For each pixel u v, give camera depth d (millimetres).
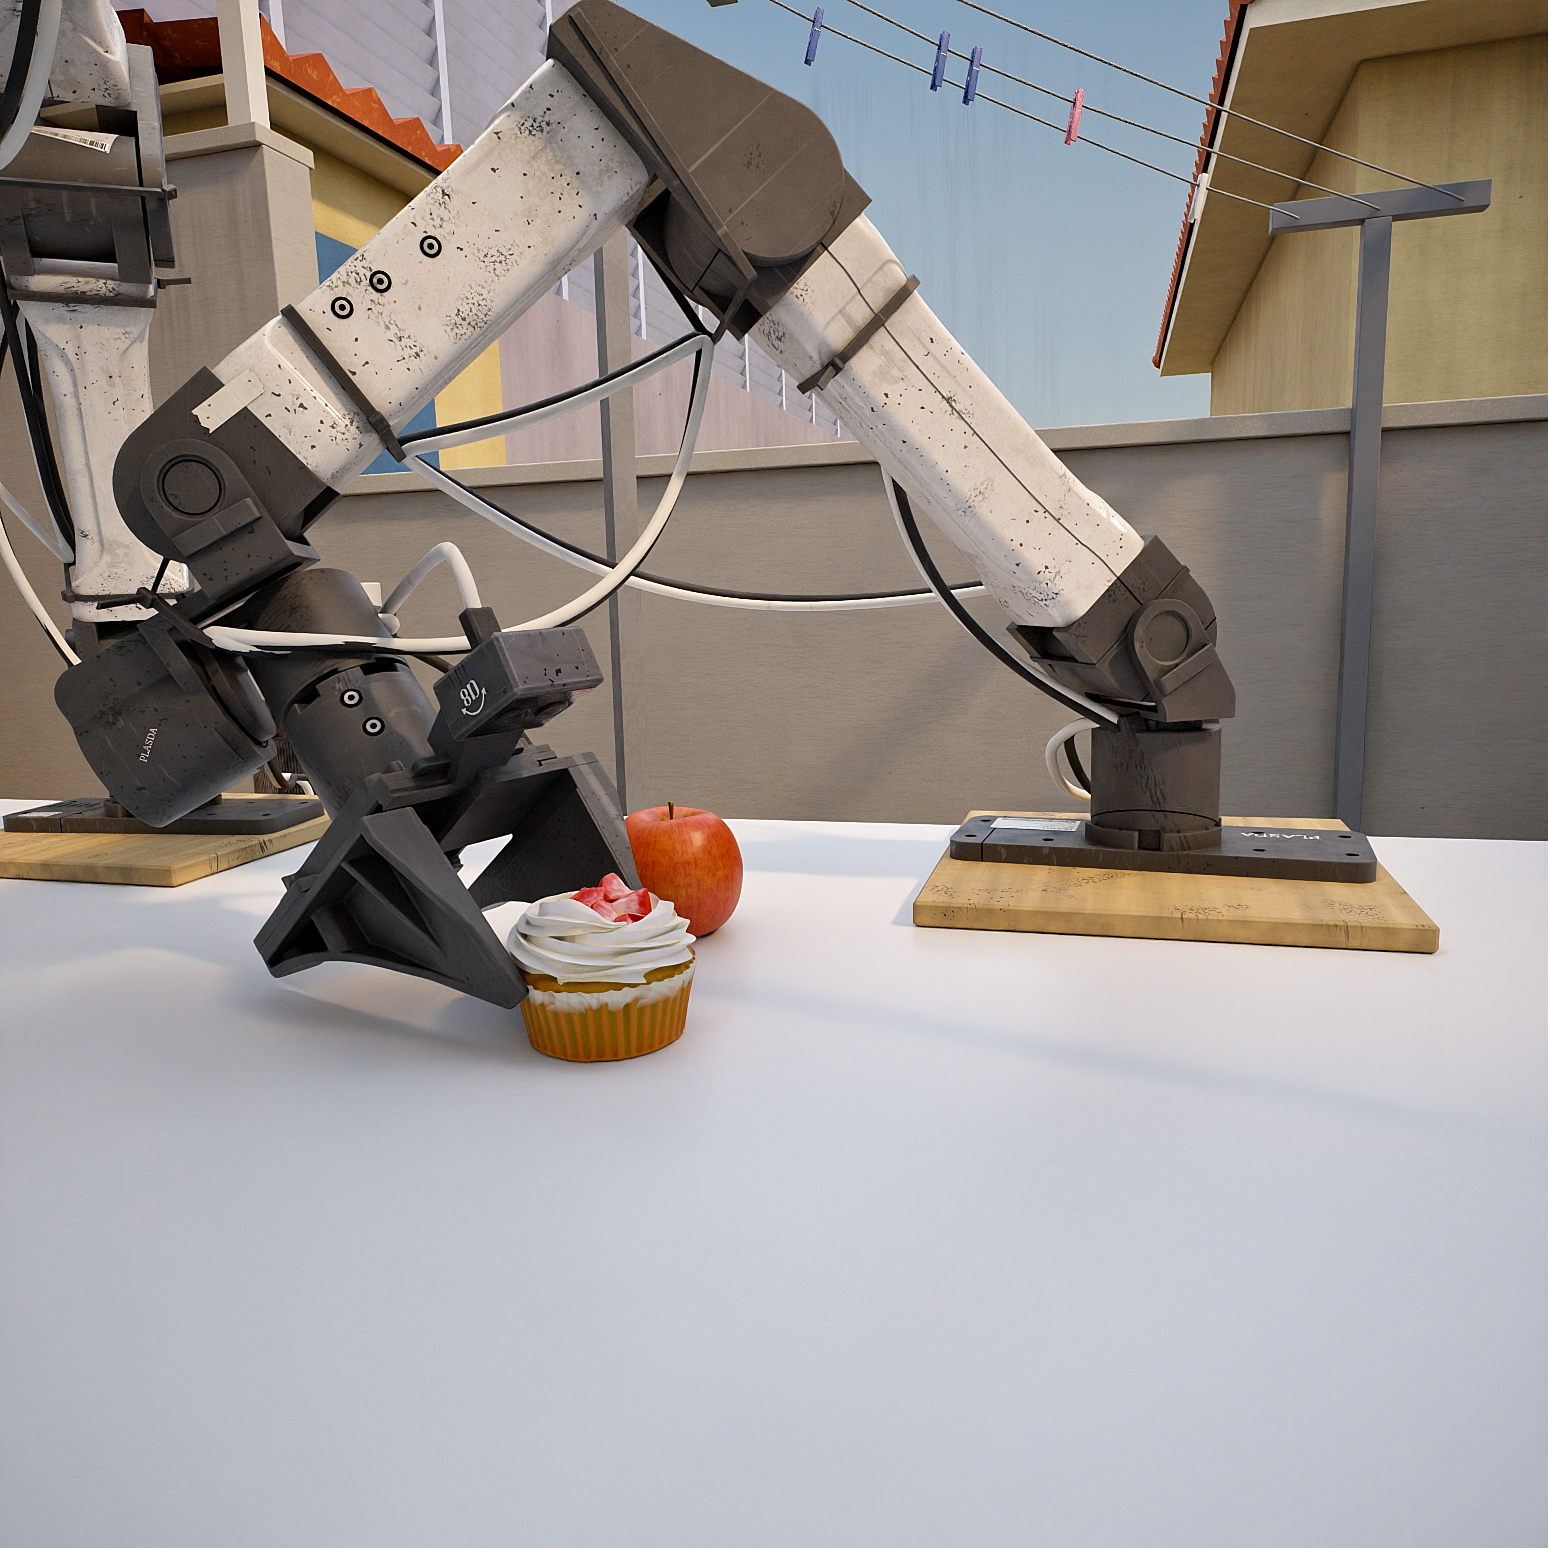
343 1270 272
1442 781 2032
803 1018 420
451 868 396
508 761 444
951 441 510
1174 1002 423
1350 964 457
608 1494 202
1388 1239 270
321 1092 371
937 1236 278
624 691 1309
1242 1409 217
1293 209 1895
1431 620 1994
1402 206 1852
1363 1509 193
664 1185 306
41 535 692
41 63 430
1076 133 1645
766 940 513
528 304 482
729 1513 197
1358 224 1899
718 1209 293
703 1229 284
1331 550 2020
